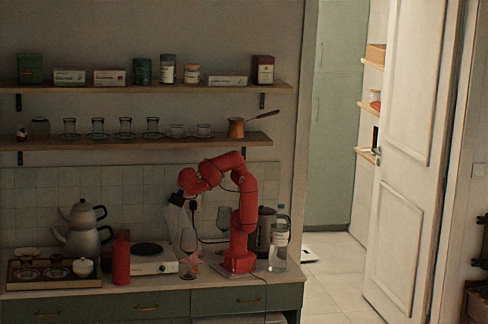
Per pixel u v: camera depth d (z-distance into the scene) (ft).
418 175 16.292
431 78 15.641
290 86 13.212
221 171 12.344
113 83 12.564
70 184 13.359
